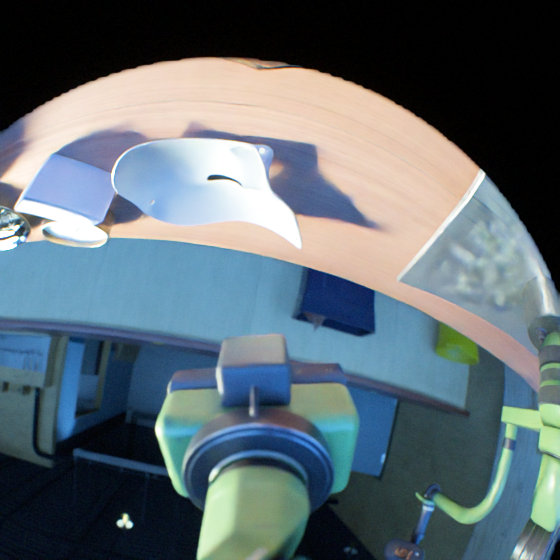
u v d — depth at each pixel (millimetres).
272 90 82
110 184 221
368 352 2303
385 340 2295
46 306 2155
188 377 177
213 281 2196
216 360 9719
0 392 4442
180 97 99
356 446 4032
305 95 79
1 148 90
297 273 2207
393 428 3814
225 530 103
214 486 128
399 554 463
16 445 4570
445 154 68
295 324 2258
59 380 4521
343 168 164
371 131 97
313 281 1804
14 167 148
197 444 132
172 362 9674
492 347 414
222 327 2242
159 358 9643
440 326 2084
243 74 63
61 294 2150
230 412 133
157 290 2188
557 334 95
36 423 4422
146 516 6153
